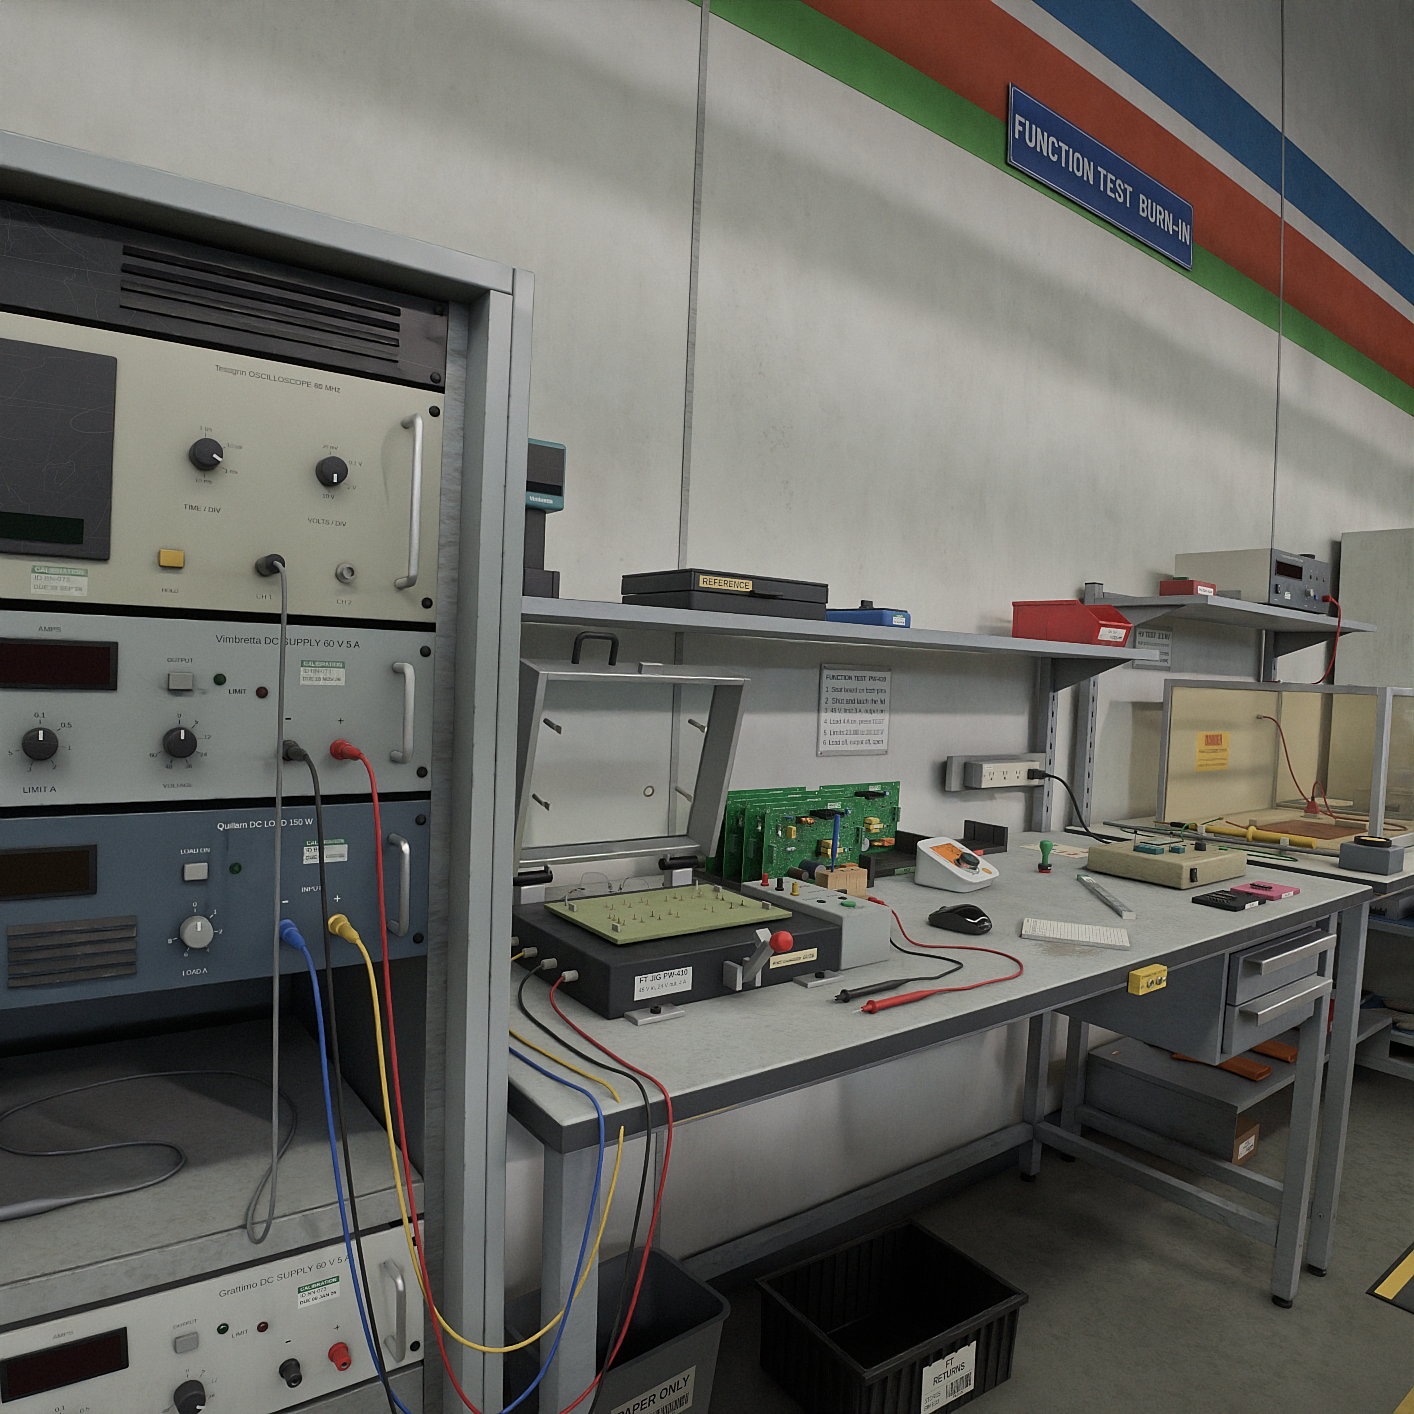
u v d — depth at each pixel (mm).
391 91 1402
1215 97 2857
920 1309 1885
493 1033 806
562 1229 845
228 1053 1058
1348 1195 2342
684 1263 1780
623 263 1657
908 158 2061
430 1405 834
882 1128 2183
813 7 1877
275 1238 744
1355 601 3427
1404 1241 2130
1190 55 2760
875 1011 1063
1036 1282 1989
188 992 1266
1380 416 3767
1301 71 3230
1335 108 3415
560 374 1599
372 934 780
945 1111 2316
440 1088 827
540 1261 1668
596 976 1034
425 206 1445
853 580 2027
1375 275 3690
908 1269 1918
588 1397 870
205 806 736
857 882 1592
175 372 671
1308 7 3259
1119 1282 1989
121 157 1200
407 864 761
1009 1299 1674
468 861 788
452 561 809
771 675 1908
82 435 636
